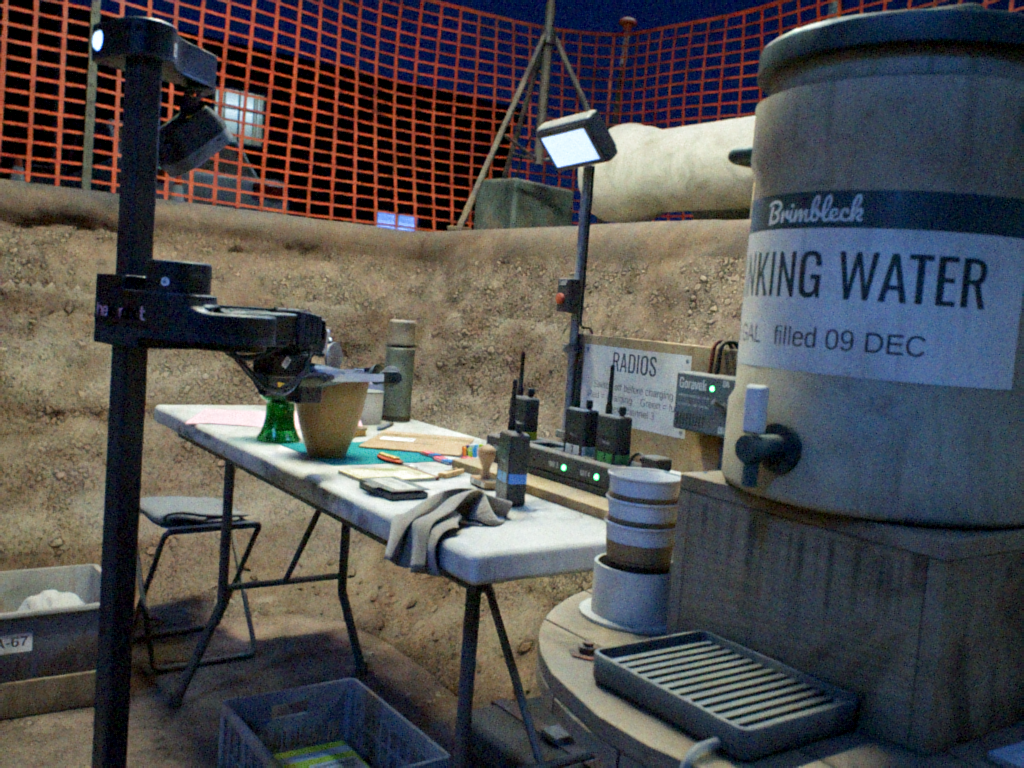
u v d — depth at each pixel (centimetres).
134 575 137.6
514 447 153.9
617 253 286.1
